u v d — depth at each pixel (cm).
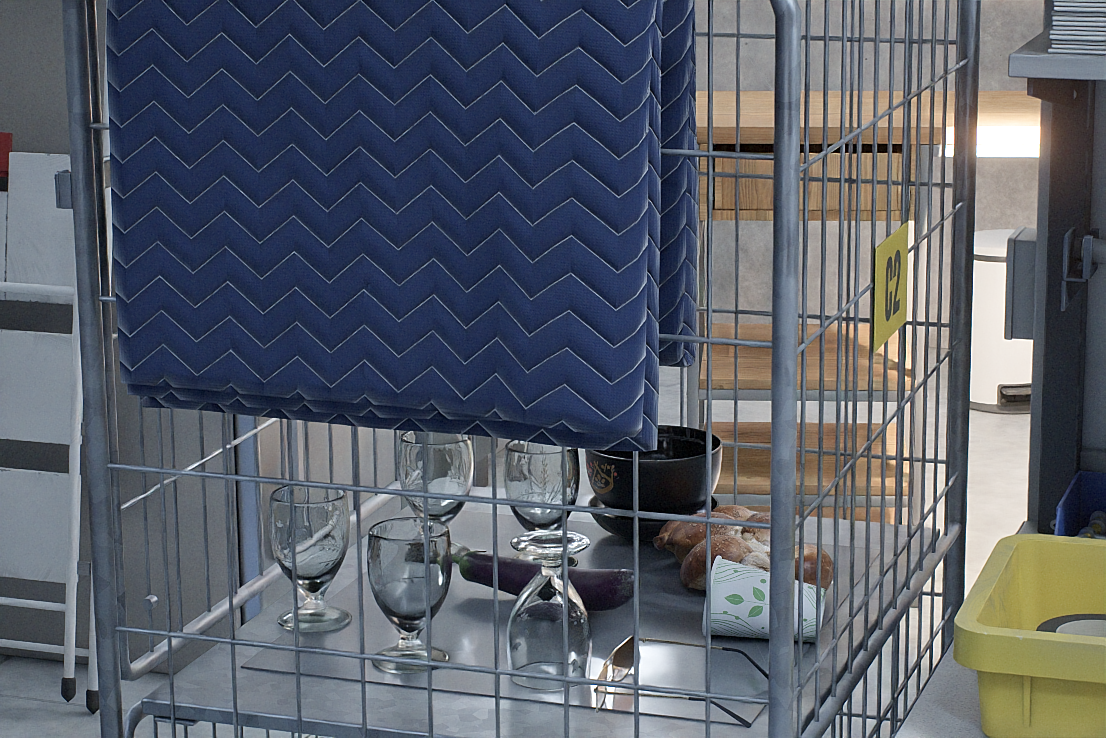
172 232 228.3
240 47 222.9
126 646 251.2
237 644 244.5
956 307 294.5
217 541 505.3
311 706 248.6
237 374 229.5
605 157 214.0
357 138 221.0
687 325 232.0
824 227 230.7
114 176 228.5
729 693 250.2
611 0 212.5
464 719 245.0
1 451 516.6
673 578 283.3
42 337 492.2
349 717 245.8
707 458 225.2
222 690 252.9
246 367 229.1
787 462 222.1
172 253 228.7
